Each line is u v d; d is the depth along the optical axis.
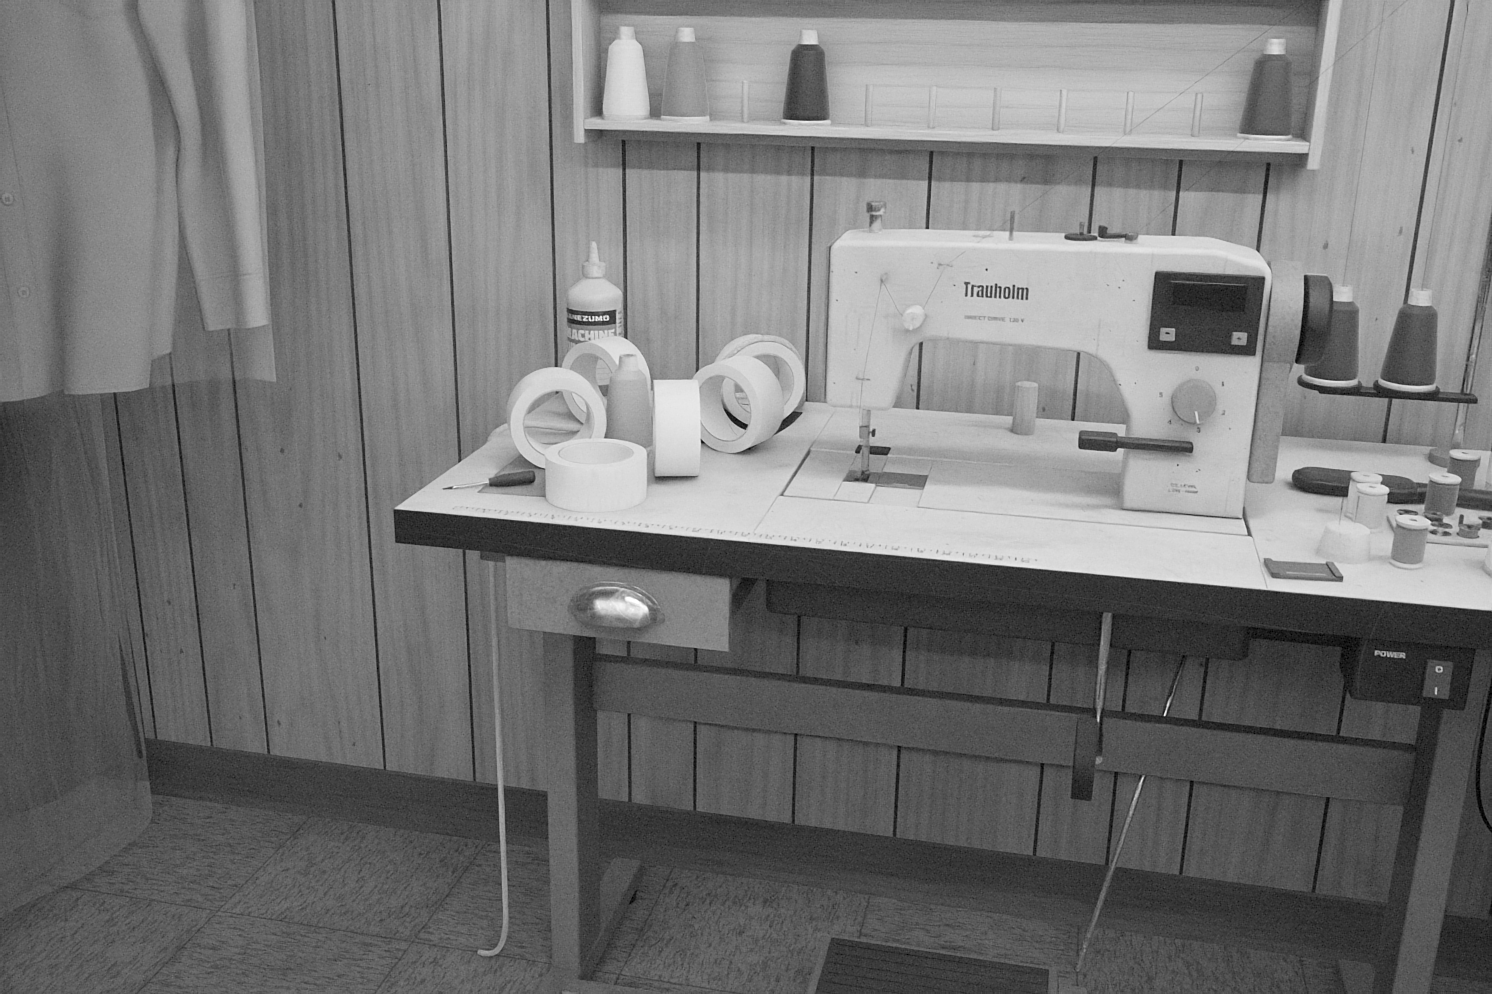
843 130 1.815
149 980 2.008
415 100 2.017
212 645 2.367
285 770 2.404
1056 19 1.792
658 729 2.229
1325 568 1.404
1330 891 2.065
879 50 1.849
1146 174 1.834
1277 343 1.474
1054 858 2.145
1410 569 1.414
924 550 1.445
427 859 2.301
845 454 1.752
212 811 2.427
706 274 1.999
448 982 2.013
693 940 2.112
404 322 2.121
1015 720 1.780
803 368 1.876
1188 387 1.497
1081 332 1.523
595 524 1.503
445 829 2.367
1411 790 1.697
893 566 1.438
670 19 1.896
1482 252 1.775
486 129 2.007
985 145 1.855
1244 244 1.833
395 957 2.064
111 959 2.050
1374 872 2.042
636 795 2.273
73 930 2.112
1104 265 1.497
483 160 2.021
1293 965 2.077
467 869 2.276
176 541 2.322
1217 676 2.008
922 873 2.197
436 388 2.141
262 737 2.399
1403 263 1.799
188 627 2.367
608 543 1.499
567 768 1.866
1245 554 1.448
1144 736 1.749
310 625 2.313
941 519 1.534
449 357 2.121
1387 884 2.043
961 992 1.815
